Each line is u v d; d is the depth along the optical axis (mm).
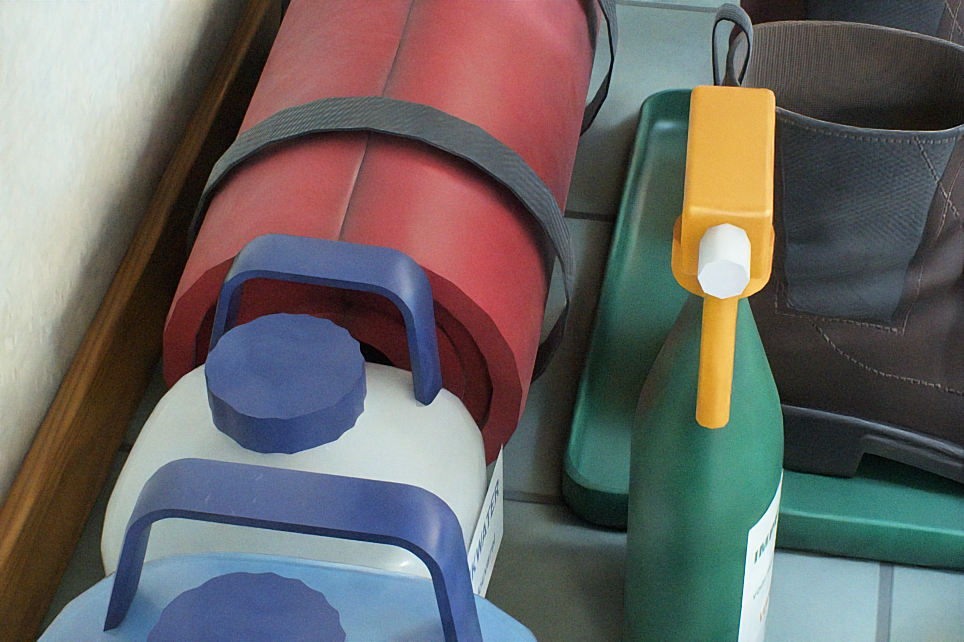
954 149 832
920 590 897
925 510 926
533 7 990
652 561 785
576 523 929
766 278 735
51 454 881
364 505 645
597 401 979
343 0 971
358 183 857
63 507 899
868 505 929
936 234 856
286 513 644
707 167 693
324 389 762
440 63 926
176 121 1037
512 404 876
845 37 883
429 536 640
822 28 881
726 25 1221
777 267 877
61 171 887
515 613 891
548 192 906
